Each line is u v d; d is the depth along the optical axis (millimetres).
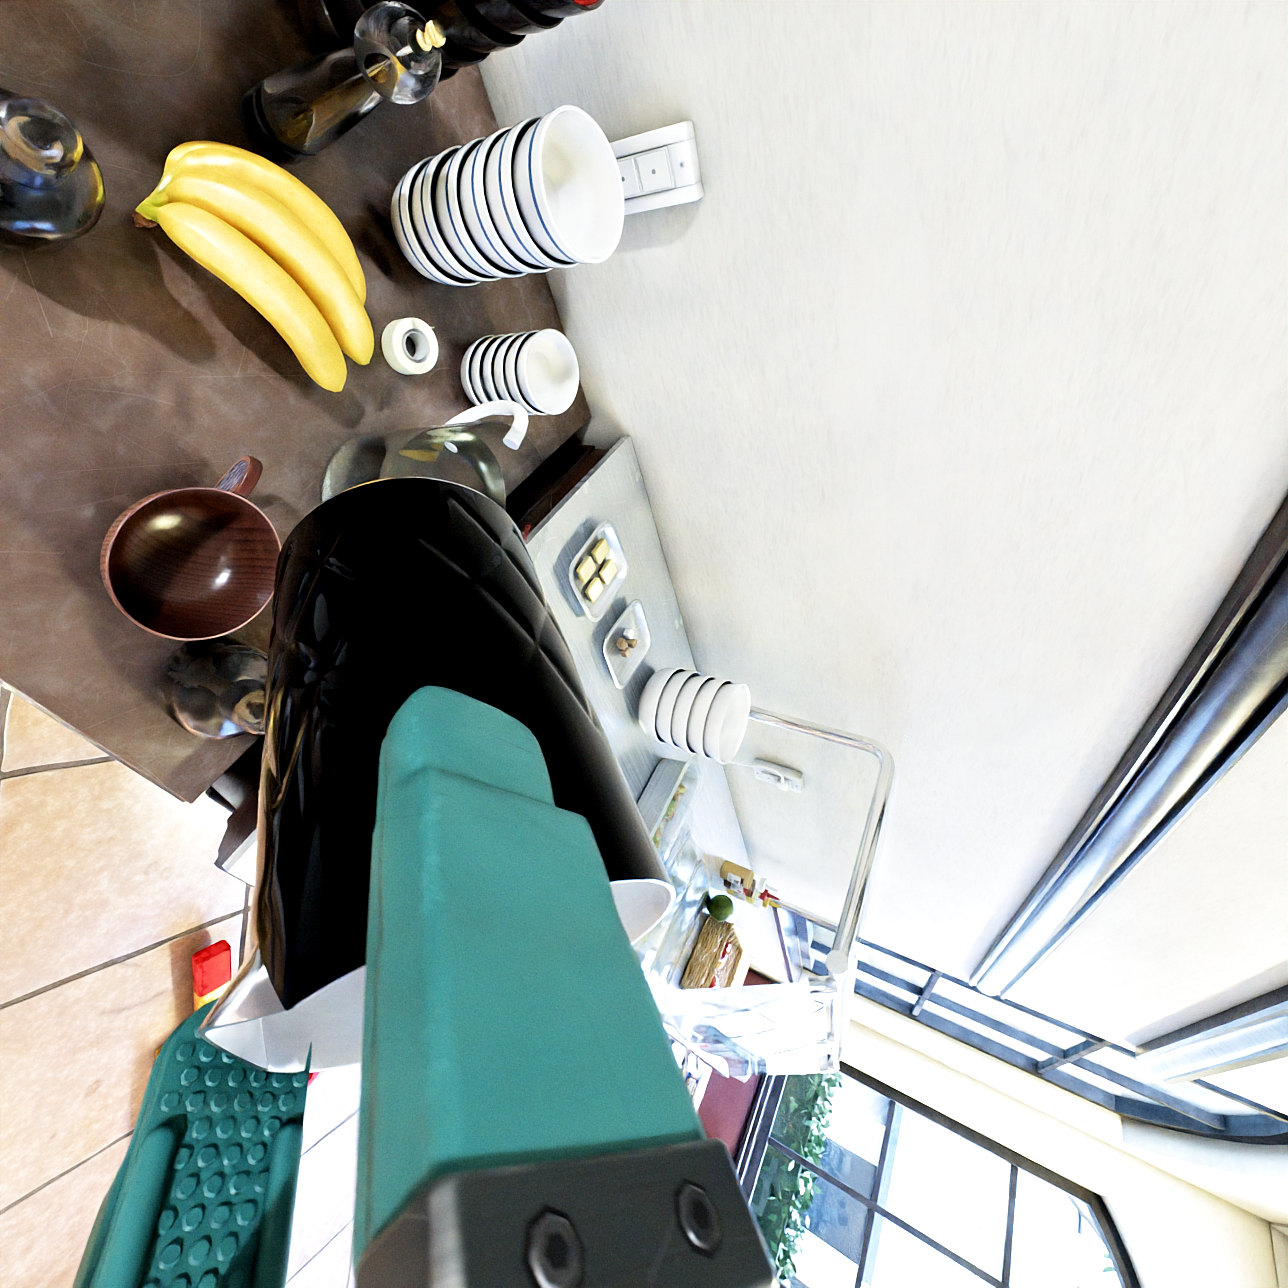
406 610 134
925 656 852
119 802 1009
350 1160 1612
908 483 672
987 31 384
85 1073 1003
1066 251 450
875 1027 2836
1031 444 570
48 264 323
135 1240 74
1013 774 936
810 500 761
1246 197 375
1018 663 772
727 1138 2669
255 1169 91
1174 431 496
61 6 305
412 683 118
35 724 889
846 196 502
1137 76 363
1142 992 1241
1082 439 542
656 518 935
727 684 937
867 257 529
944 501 664
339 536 156
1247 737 647
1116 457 537
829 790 1282
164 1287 74
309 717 117
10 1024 899
